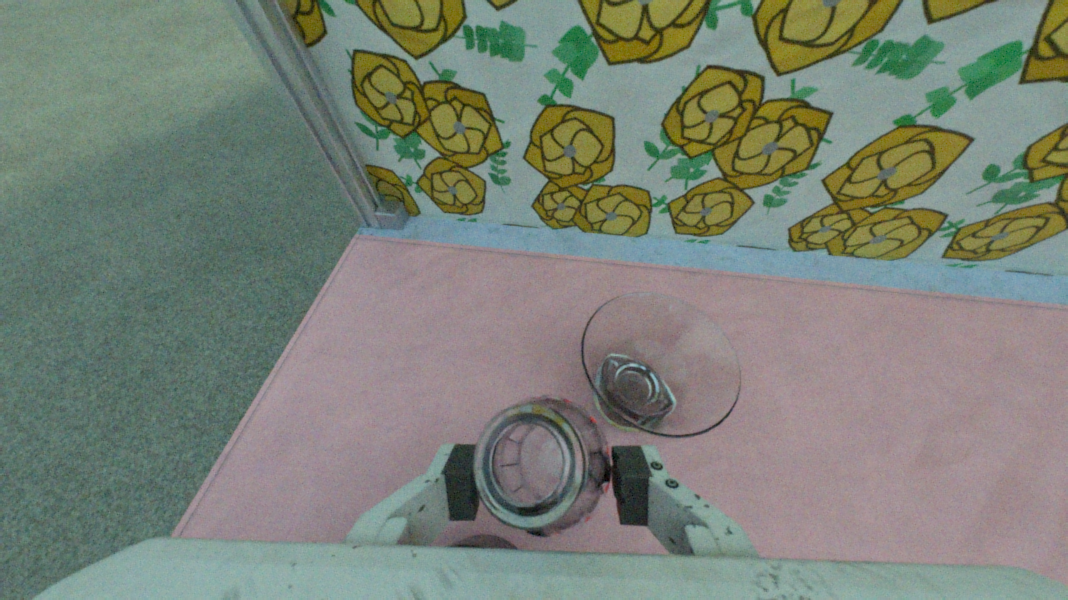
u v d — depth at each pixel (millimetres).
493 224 436
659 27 243
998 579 58
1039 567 233
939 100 255
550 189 377
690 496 89
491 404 303
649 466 101
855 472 268
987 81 241
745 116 284
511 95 298
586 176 356
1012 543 241
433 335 344
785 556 239
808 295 365
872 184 318
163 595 62
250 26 257
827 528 248
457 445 116
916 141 281
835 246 385
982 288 367
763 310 355
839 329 341
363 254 409
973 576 59
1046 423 287
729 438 284
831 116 275
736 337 337
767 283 375
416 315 358
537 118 312
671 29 243
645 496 99
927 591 56
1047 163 280
